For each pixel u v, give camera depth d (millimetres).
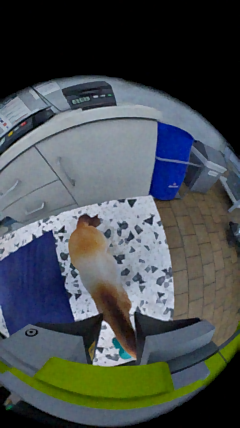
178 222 803
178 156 361
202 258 671
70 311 236
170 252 791
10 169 259
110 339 199
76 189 452
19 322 274
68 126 156
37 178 347
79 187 441
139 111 88
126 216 243
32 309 266
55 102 196
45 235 296
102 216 260
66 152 258
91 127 171
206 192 703
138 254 221
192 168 552
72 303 240
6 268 328
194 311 604
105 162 312
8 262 329
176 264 757
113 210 255
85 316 226
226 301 439
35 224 320
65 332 53
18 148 184
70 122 144
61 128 159
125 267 224
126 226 239
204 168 388
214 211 651
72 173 357
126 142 219
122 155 275
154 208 226
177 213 816
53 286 259
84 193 484
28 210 548
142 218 231
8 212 515
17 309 284
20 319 274
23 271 298
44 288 266
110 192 485
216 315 467
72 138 206
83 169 342
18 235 338
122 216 246
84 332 53
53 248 280
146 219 228
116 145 236
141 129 156
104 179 400
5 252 347
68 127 160
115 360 181
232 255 494
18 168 270
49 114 202
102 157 289
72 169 337
